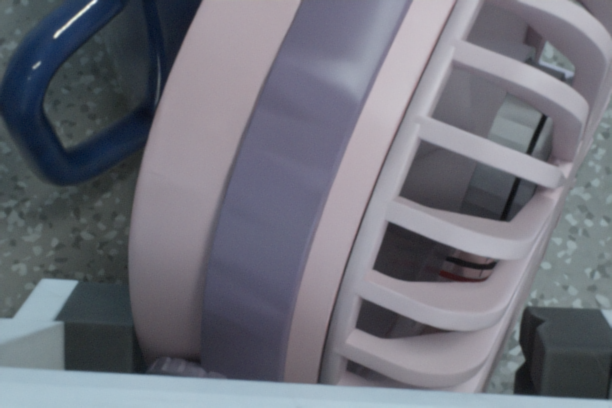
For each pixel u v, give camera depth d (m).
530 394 0.151
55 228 0.326
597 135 0.335
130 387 0.102
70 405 0.098
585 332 0.144
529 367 0.151
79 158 0.295
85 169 0.296
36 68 0.255
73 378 0.104
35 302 0.144
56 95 0.346
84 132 0.340
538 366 0.142
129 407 0.098
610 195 0.326
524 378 0.154
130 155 0.308
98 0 0.257
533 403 0.104
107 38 0.291
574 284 0.314
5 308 0.315
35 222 0.327
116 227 0.325
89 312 0.142
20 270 0.320
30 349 0.135
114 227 0.325
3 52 0.353
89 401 0.099
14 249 0.323
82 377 0.105
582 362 0.139
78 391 0.100
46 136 0.272
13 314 0.314
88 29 0.258
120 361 0.141
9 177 0.334
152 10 0.256
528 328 0.150
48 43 0.254
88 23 0.257
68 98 0.345
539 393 0.141
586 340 0.141
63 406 0.098
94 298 0.147
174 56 0.270
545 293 0.313
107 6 0.259
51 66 0.256
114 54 0.295
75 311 0.142
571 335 0.143
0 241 0.324
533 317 0.149
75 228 0.326
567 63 0.346
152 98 0.297
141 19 0.262
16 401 0.098
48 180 0.288
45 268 0.320
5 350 0.131
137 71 0.289
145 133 0.308
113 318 0.141
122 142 0.304
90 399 0.099
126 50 0.282
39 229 0.326
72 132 0.340
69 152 0.292
